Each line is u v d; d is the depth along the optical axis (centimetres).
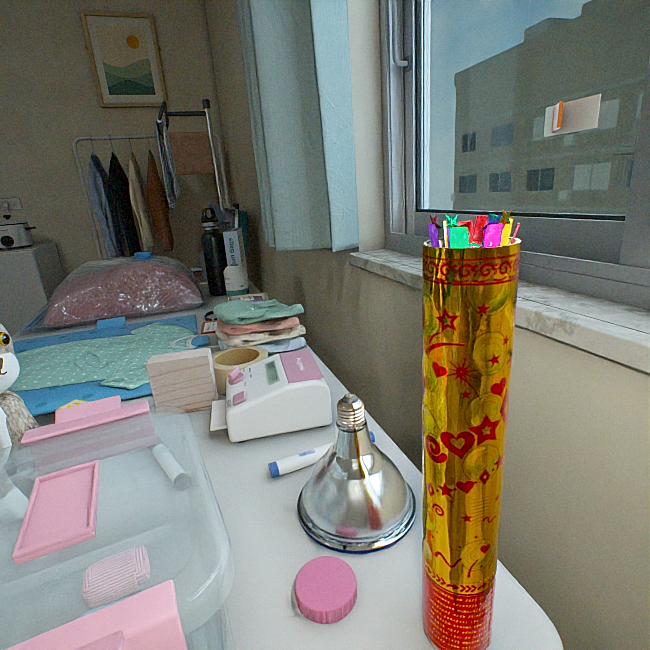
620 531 44.1
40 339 103.1
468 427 22.2
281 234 91.1
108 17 270.5
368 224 98.2
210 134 181.9
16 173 278.1
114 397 40.5
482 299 19.9
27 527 26.2
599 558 47.3
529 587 59.9
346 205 85.4
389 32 84.4
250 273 292.5
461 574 25.4
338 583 32.5
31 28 260.6
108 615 19.6
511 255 19.6
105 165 293.2
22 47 261.7
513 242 21.3
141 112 291.6
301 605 31.5
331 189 82.1
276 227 90.9
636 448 40.9
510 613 30.7
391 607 31.8
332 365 136.5
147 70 285.1
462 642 27.2
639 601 43.3
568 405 47.9
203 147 281.0
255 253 255.1
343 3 76.9
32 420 48.2
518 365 54.5
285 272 181.8
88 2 266.1
